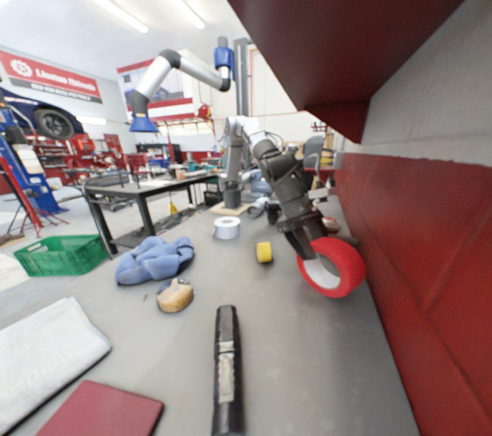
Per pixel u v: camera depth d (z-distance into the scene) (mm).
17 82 4954
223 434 154
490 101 150
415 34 249
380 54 300
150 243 455
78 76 6130
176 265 374
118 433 167
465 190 162
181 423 180
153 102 5987
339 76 388
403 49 286
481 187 146
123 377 217
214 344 232
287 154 364
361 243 449
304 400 194
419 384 183
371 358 232
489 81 153
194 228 636
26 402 183
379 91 488
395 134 337
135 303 324
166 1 3396
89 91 6460
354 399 195
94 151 6855
